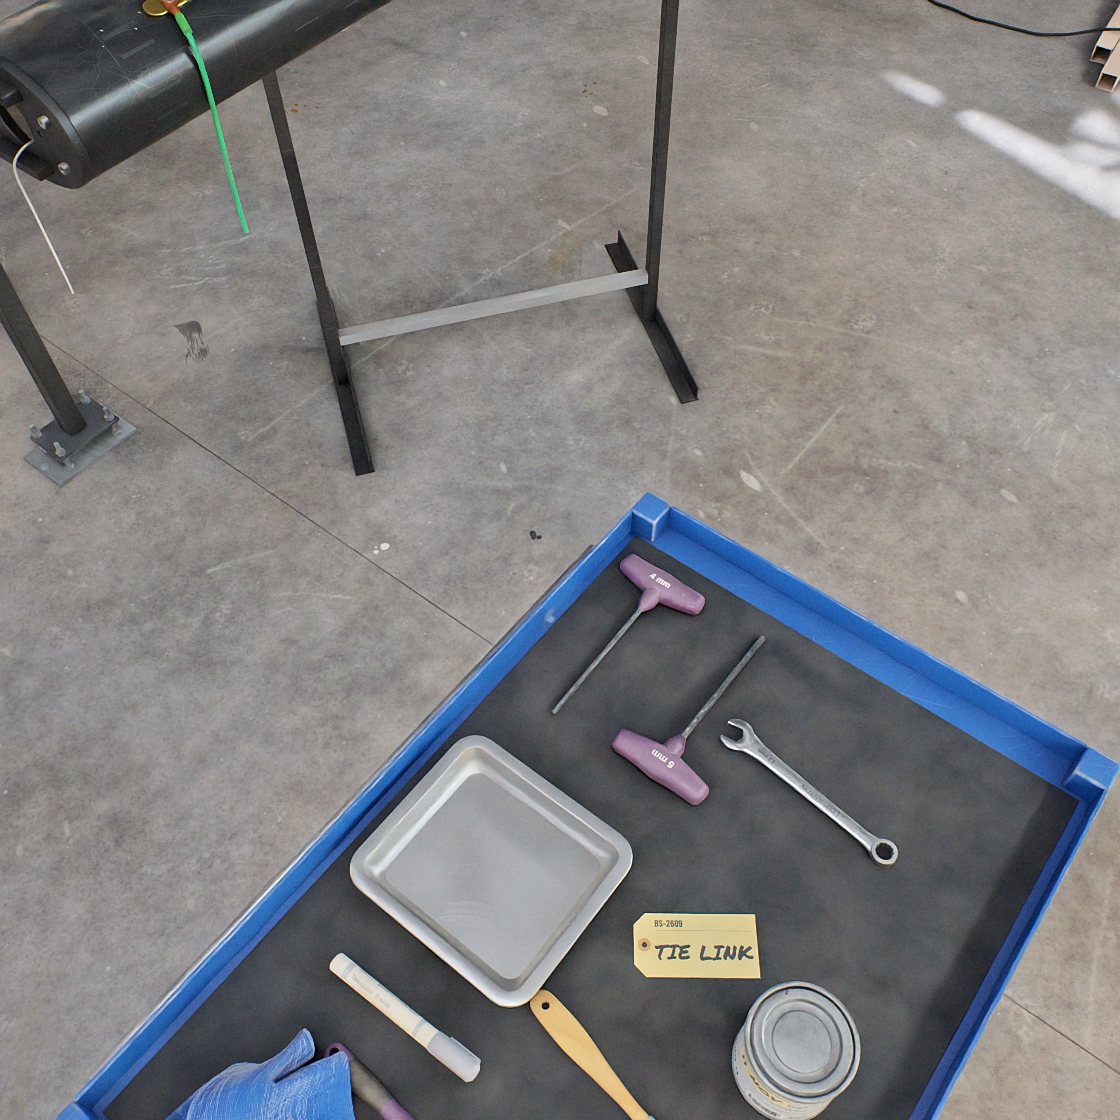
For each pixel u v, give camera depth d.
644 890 0.869
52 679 1.991
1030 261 2.640
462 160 2.906
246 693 1.969
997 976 0.829
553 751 0.941
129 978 1.680
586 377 2.427
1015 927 0.850
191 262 2.674
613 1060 0.796
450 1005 0.820
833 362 2.446
